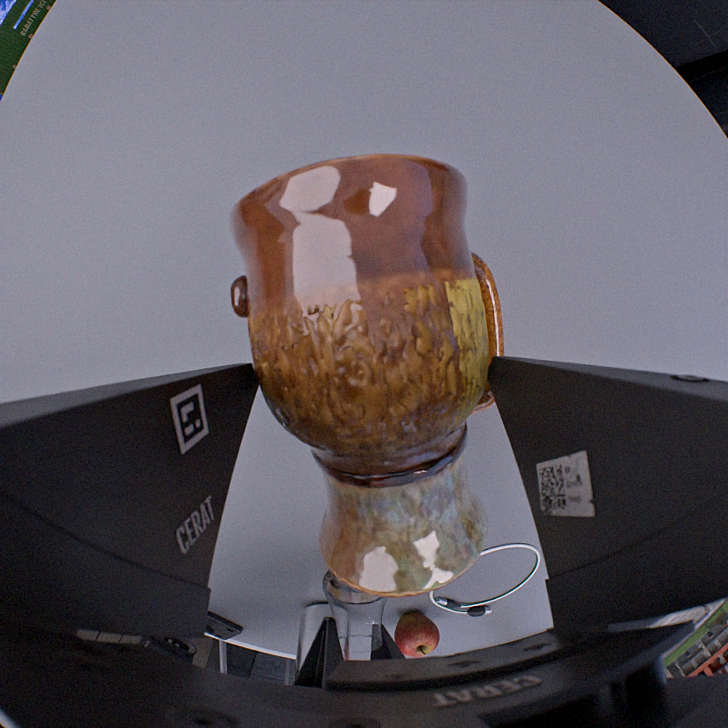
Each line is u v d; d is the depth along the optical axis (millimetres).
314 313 75
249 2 129
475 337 87
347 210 68
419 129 176
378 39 151
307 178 65
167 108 156
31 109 124
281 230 73
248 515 260
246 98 161
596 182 186
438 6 138
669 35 142
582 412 53
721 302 219
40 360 206
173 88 151
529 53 151
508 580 315
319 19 142
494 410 238
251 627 332
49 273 184
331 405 79
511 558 299
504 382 94
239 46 145
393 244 72
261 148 175
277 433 235
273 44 147
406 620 301
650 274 209
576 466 53
